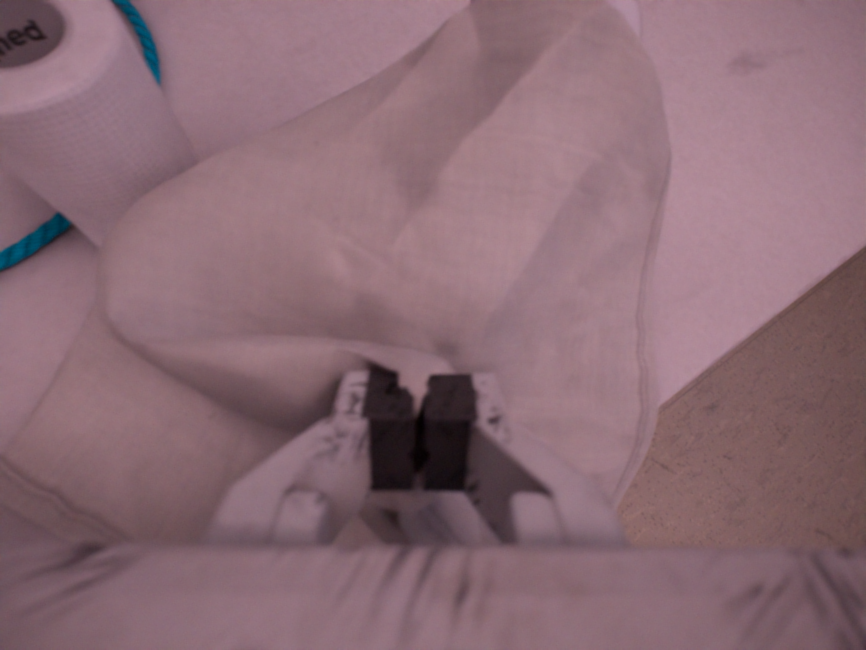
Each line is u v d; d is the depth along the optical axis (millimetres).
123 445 143
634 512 1056
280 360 94
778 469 1131
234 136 186
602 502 61
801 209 210
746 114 226
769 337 1249
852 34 256
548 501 61
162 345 95
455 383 88
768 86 234
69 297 158
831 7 261
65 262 161
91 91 101
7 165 114
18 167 112
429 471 84
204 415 146
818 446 1164
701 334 183
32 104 96
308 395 99
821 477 1138
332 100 142
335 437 72
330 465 70
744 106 227
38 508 133
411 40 214
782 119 228
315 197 120
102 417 144
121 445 143
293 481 63
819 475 1139
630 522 1047
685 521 1063
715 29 243
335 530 77
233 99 192
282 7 211
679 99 223
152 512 139
